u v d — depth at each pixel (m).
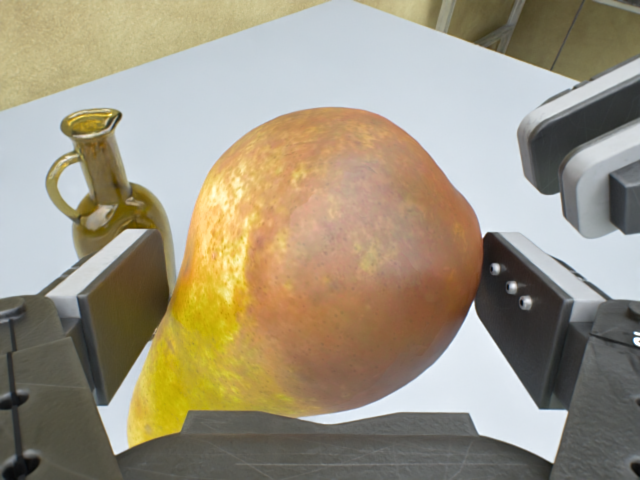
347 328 0.082
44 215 0.520
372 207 0.081
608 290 0.511
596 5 2.401
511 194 0.619
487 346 0.446
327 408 0.098
